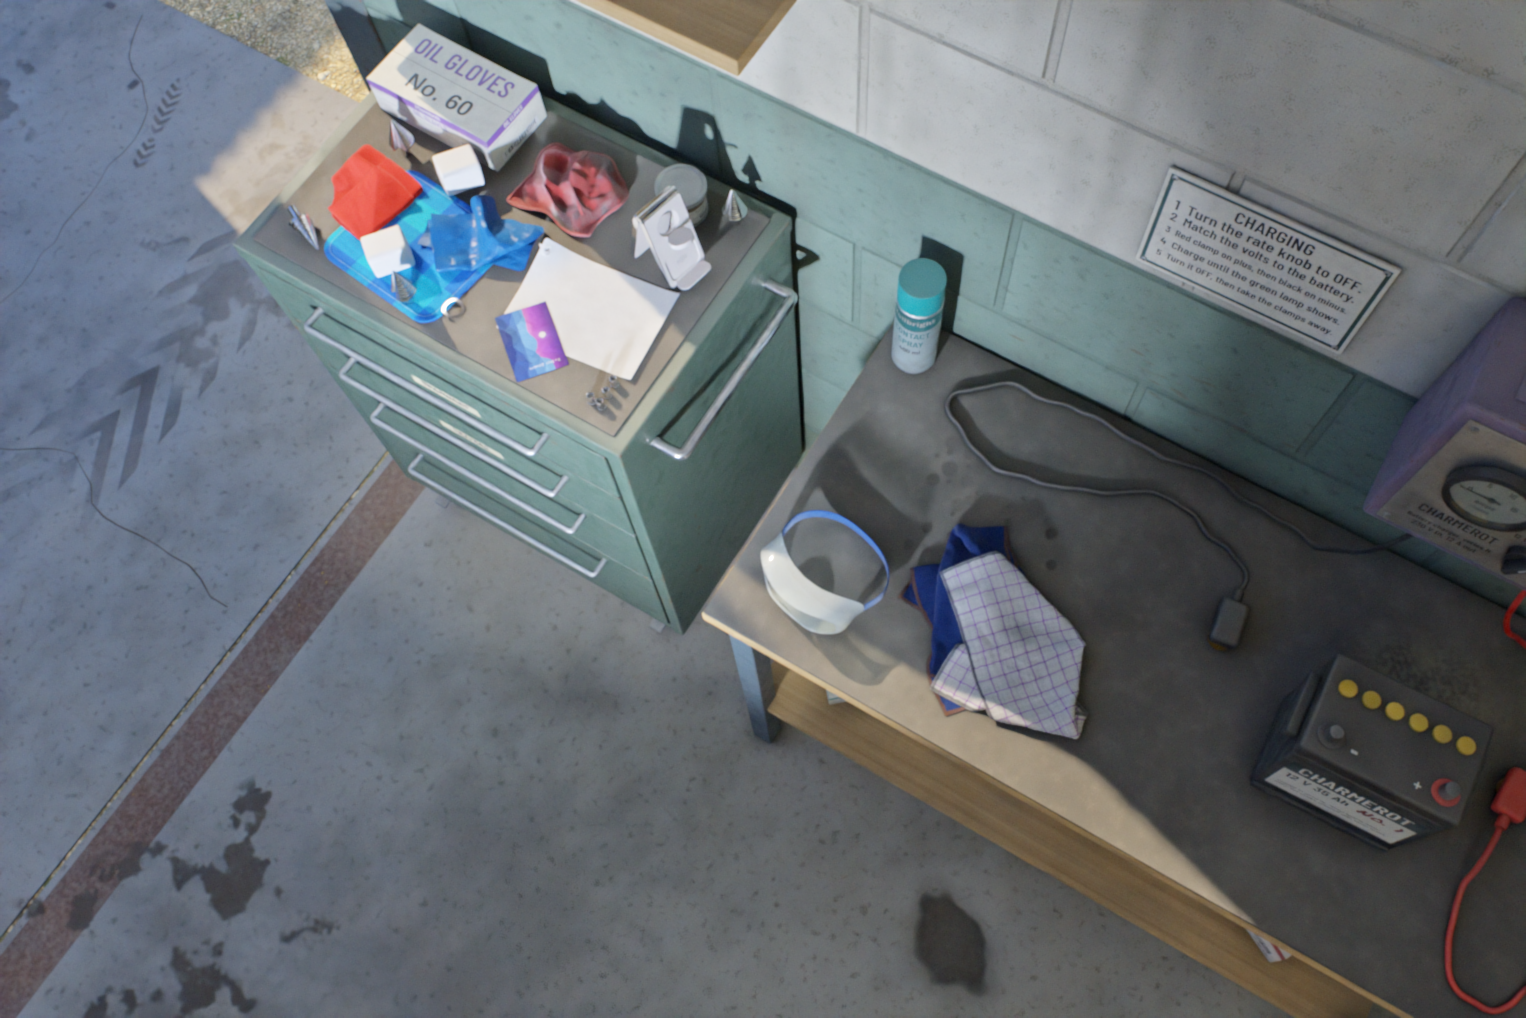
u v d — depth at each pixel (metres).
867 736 2.233
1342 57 1.145
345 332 1.883
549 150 1.840
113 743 2.482
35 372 2.793
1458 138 1.152
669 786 2.442
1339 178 1.264
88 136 3.032
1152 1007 2.286
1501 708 1.671
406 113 1.865
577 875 2.381
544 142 1.875
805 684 2.269
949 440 1.824
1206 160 1.340
